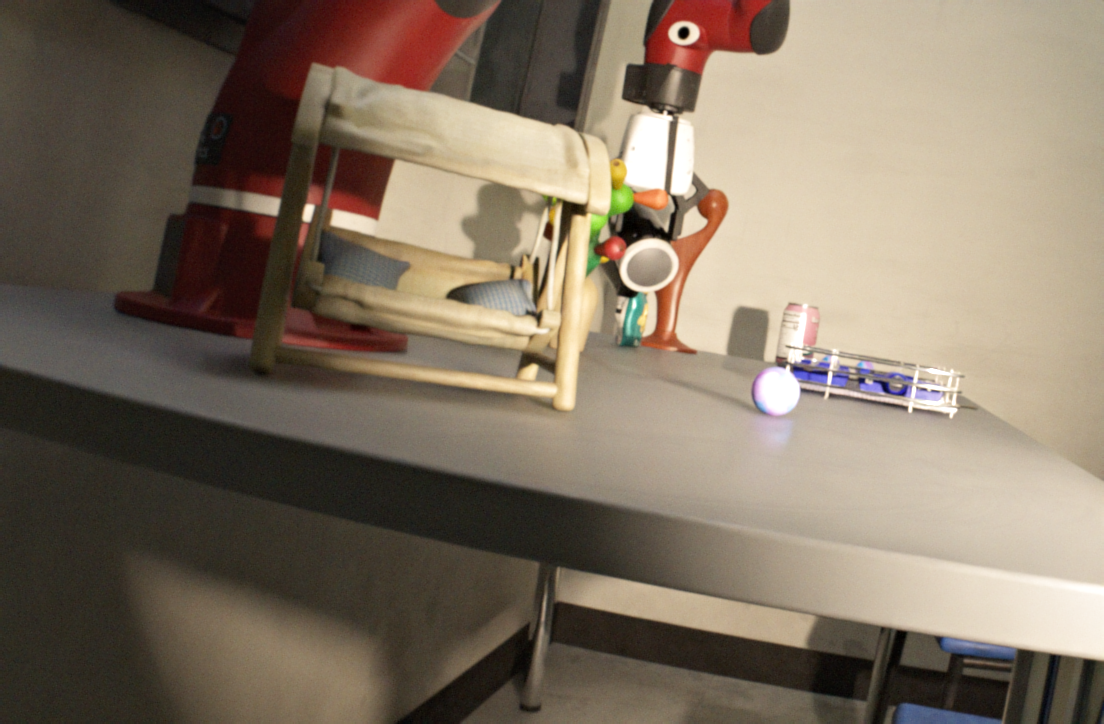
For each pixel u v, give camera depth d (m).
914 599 0.290
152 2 0.654
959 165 2.105
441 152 0.455
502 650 1.742
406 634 1.331
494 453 0.333
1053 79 2.112
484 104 1.678
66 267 0.628
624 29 1.880
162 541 0.781
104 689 0.710
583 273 0.510
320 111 0.417
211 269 0.556
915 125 2.107
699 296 2.093
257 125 0.567
